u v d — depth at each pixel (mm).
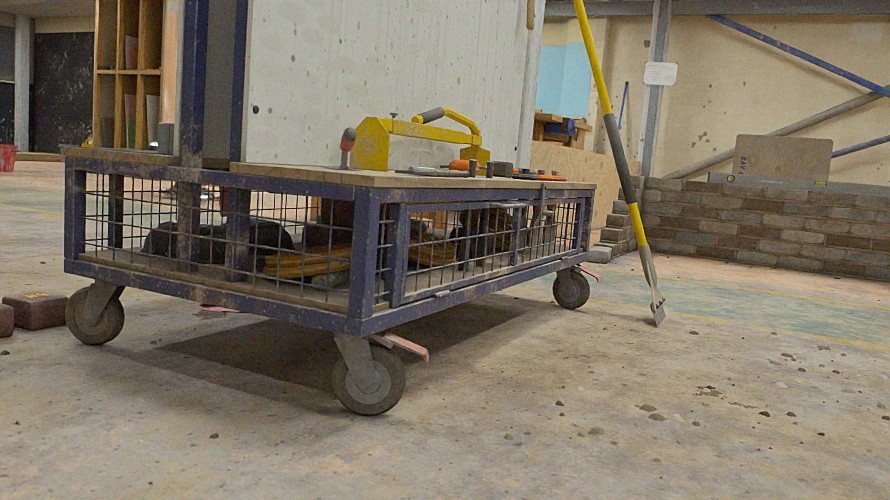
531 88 3562
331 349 1573
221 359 1431
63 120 11141
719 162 6787
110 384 1231
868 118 6274
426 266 1604
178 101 1255
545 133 5310
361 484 938
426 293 1282
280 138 1269
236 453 1000
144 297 1927
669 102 7033
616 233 3774
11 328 1456
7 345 1398
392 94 1593
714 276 3355
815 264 3857
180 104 1257
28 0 9711
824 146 4537
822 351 1946
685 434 1221
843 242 3786
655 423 1265
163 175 1253
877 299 3037
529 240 1966
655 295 2145
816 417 1368
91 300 1423
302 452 1022
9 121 11126
